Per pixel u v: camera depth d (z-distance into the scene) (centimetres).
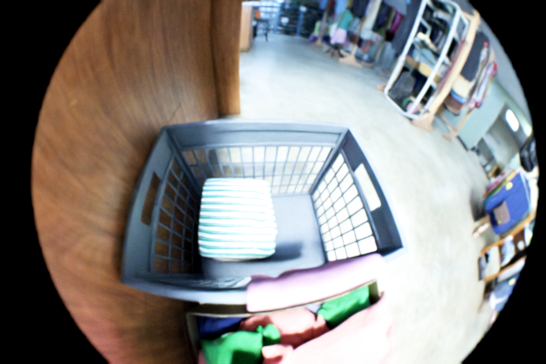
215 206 35.9
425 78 149.2
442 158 116.8
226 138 31.7
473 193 100.9
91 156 8.0
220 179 41.6
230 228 33.6
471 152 244.0
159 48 17.1
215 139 31.2
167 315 16.4
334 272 15.5
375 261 16.1
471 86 59.5
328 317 26.2
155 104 22.2
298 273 17.7
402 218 63.0
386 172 79.8
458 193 88.5
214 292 12.8
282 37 451.7
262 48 234.5
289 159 72.6
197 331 20.8
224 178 44.3
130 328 5.8
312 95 119.1
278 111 95.4
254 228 34.6
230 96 75.9
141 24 8.3
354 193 67.2
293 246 49.5
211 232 32.2
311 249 49.7
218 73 62.7
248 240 32.9
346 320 22.5
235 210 36.3
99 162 9.6
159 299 16.6
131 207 15.1
